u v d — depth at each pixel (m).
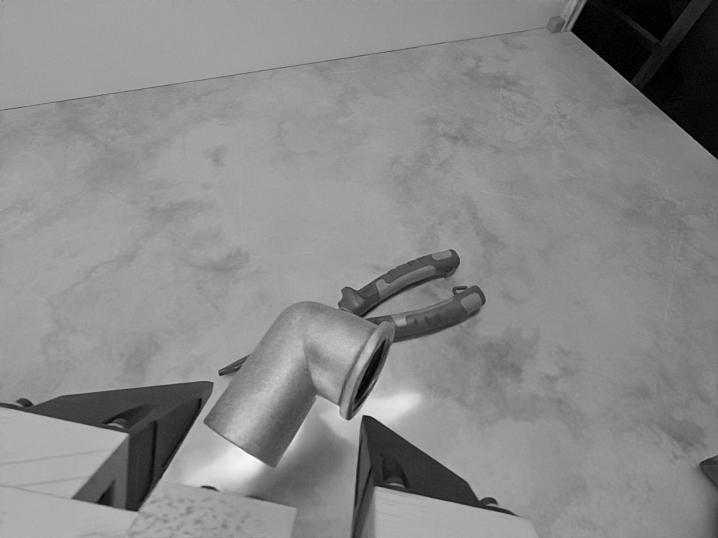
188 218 0.388
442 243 0.396
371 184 0.430
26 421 0.096
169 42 0.450
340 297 0.356
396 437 0.146
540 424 0.311
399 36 0.552
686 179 0.474
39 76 0.430
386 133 0.475
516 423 0.310
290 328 0.157
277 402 0.144
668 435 0.315
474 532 0.094
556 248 0.404
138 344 0.319
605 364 0.342
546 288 0.378
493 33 0.608
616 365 0.342
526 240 0.406
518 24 0.611
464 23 0.574
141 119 0.454
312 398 0.155
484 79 0.549
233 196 0.406
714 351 0.357
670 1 1.064
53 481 0.083
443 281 0.373
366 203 0.415
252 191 0.412
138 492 0.115
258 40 0.485
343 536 0.263
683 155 0.497
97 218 0.379
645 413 0.323
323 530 0.264
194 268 0.359
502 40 0.606
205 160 0.429
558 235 0.413
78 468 0.087
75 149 0.423
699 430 0.319
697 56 1.077
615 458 0.303
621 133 0.510
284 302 0.349
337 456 0.288
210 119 0.463
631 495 0.290
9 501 0.076
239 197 0.406
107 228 0.374
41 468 0.086
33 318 0.324
